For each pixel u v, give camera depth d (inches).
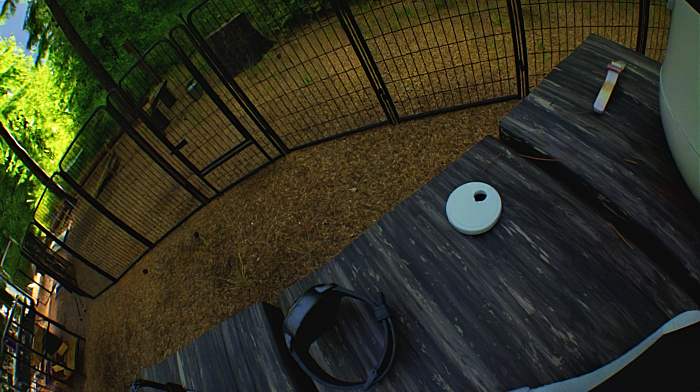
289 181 60.14
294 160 64.18
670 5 2.92
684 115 3.36
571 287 5.06
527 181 7.40
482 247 6.83
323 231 47.95
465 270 6.64
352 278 7.79
